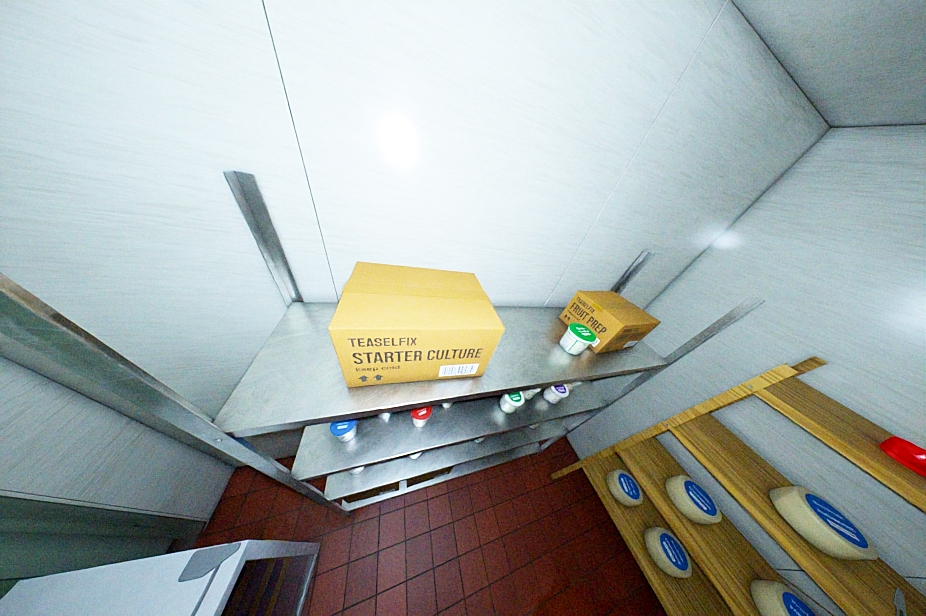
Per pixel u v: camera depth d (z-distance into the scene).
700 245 1.009
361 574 1.061
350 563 1.080
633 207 0.743
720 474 0.768
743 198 0.866
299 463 0.625
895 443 0.548
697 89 0.540
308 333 0.546
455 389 0.515
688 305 1.109
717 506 0.919
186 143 0.374
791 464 0.823
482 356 0.498
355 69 0.369
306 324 0.569
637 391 1.350
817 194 0.766
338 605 0.977
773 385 0.709
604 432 1.570
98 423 0.687
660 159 0.645
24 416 0.551
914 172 0.622
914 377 0.625
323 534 1.135
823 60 0.512
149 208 0.416
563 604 1.136
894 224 0.648
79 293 0.479
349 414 0.418
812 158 0.774
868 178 0.683
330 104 0.388
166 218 0.433
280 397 0.408
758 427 0.898
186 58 0.318
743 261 0.931
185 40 0.308
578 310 0.843
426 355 0.441
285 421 0.378
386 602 1.013
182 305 0.556
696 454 0.830
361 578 1.051
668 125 0.582
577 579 1.223
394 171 0.484
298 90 0.367
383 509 1.267
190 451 0.989
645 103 0.529
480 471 1.547
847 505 0.721
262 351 0.476
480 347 0.470
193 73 0.328
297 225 0.504
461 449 1.128
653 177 0.682
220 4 0.297
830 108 0.655
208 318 0.599
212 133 0.374
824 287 0.755
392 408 0.452
